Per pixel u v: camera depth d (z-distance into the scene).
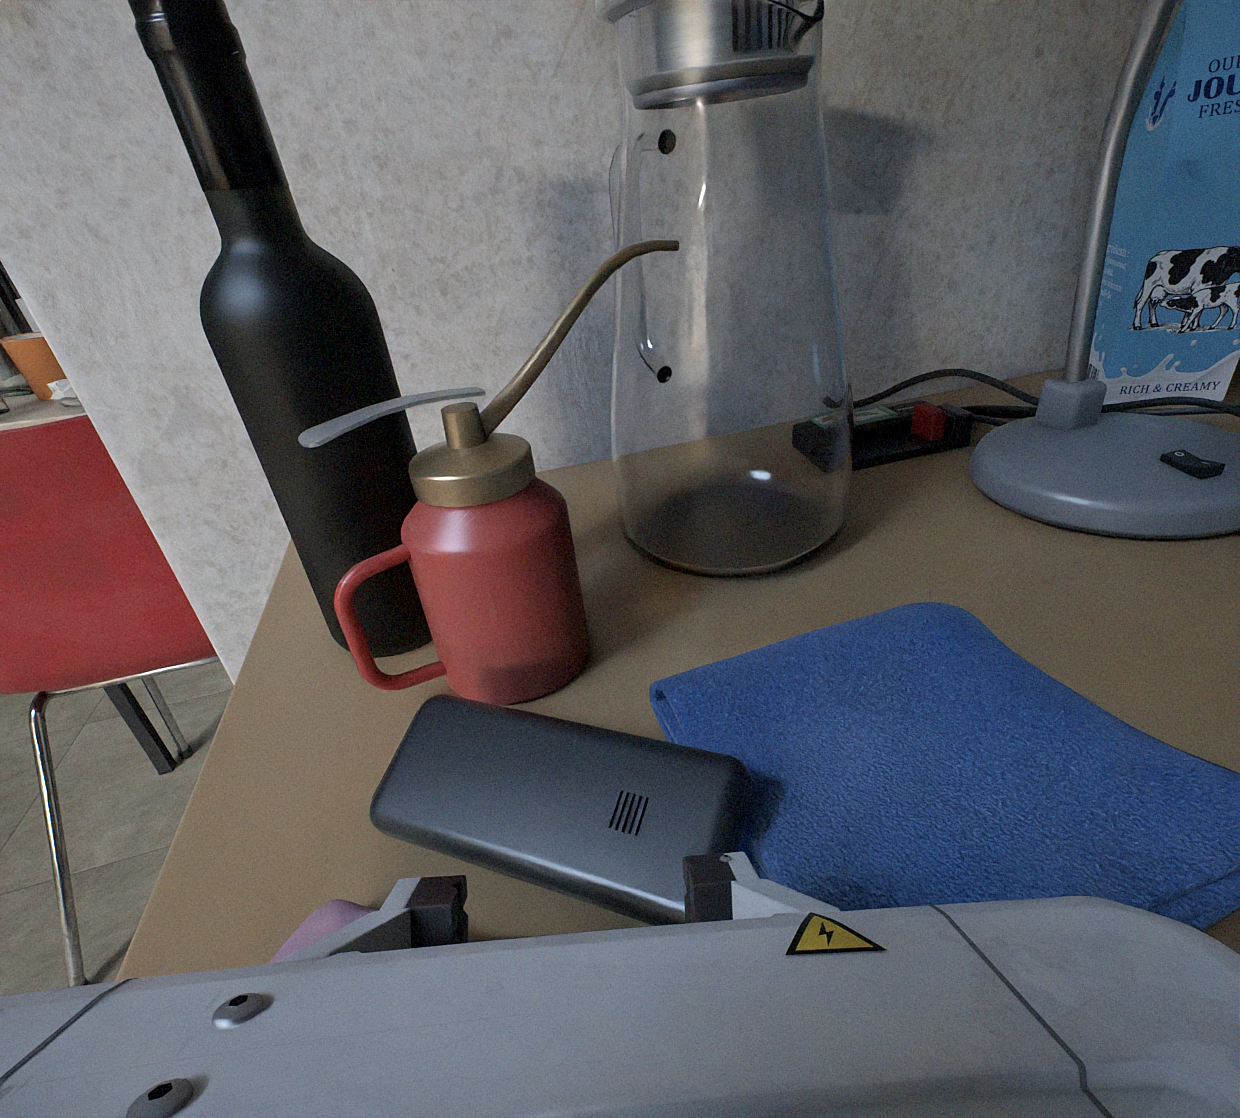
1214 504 0.350
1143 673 0.280
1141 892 0.189
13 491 0.738
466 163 0.433
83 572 0.822
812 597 0.349
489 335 0.483
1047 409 0.439
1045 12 0.488
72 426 0.712
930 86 0.488
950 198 0.530
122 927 1.138
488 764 0.233
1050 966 0.098
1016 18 0.484
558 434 0.531
